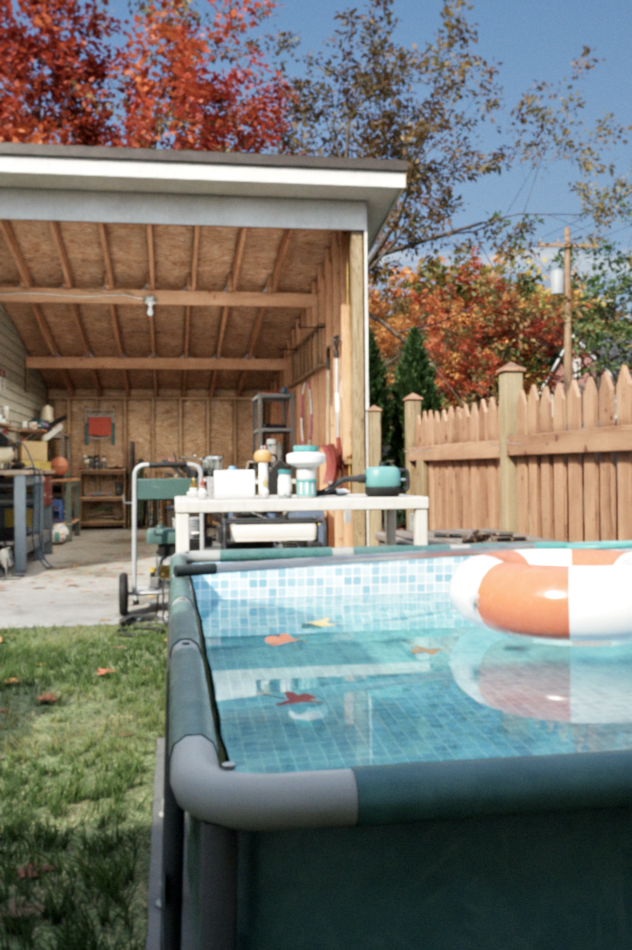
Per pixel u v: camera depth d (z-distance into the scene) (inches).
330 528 341.20
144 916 69.33
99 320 416.11
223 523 214.30
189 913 69.16
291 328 437.38
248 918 31.16
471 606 84.06
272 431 445.45
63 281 354.98
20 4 534.48
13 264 348.41
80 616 210.72
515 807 30.44
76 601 234.84
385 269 992.26
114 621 203.32
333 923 31.21
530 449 158.55
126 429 535.16
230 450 547.62
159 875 75.68
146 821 88.04
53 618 208.24
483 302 1787.72
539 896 32.26
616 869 32.82
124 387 535.84
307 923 31.11
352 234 291.50
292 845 31.25
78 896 72.69
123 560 339.72
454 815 30.18
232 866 30.05
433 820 30.42
